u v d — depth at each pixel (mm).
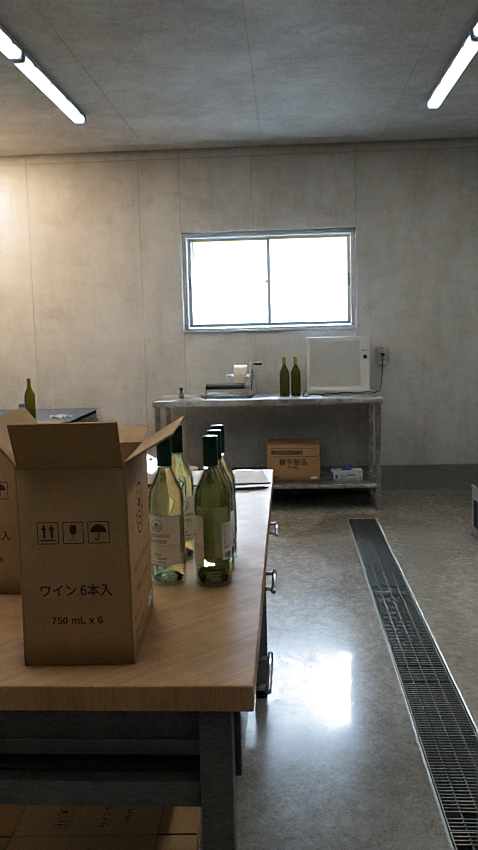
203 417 6809
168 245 6653
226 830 1246
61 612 1270
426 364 6642
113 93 4979
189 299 6788
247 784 2483
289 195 6545
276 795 2420
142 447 1315
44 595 1267
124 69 4532
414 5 3731
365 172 6487
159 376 6790
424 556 4886
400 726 2818
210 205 6593
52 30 3924
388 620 3841
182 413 6816
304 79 4797
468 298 6558
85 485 1245
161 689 1197
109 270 6708
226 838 1248
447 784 2456
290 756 2639
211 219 6606
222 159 6543
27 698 1212
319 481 6244
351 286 6651
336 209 6536
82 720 1322
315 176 6515
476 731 2771
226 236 6664
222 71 4610
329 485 6153
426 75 4780
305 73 4685
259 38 4103
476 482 6727
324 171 6506
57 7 3650
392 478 6766
